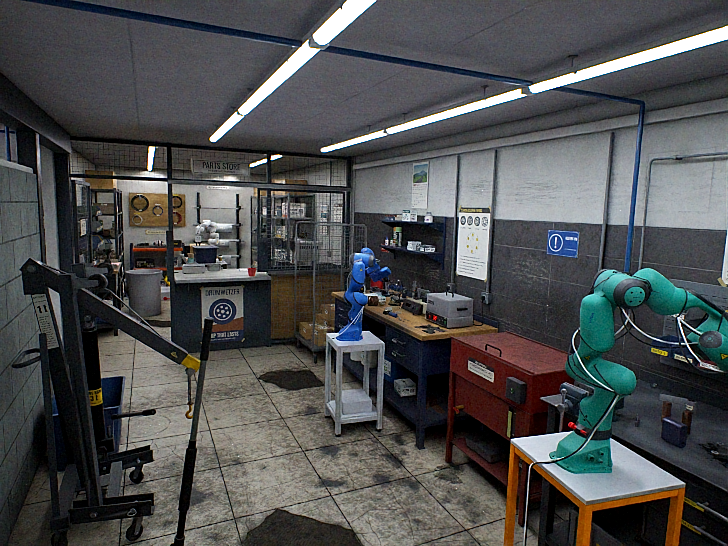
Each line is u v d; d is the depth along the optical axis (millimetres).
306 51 1788
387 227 5513
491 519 2841
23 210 3073
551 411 2362
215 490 3055
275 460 3434
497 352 3057
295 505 2924
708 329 1697
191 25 1627
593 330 1666
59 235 5116
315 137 4729
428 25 1777
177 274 5851
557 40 1896
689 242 2447
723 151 2299
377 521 2795
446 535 2691
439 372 3696
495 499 3040
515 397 2723
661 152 2574
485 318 3912
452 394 3397
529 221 3465
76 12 1744
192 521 2752
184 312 5735
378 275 4493
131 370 5188
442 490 3122
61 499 2576
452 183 4336
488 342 3285
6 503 2541
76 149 6445
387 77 2496
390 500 3000
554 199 3258
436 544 2616
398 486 3154
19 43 2109
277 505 2919
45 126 3731
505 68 2284
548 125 3288
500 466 3123
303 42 1771
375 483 3181
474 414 3196
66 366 2607
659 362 2608
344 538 2650
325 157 6214
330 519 2802
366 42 1977
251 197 10199
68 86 2883
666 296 1632
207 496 2990
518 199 3573
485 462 3168
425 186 4736
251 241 10398
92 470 2486
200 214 10030
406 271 5136
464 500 3020
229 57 2229
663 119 2519
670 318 2534
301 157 6702
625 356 2794
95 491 2503
